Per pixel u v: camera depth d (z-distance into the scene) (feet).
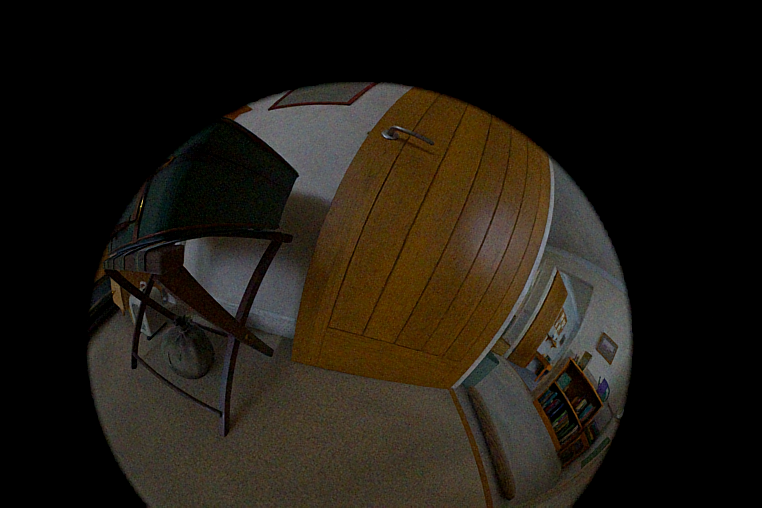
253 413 1.356
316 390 1.926
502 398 3.265
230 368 1.081
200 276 1.743
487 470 1.400
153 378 0.826
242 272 1.853
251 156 0.260
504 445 1.868
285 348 2.306
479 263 1.400
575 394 2.014
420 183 0.913
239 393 1.450
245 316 1.168
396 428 1.823
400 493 1.104
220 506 0.423
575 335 2.513
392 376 2.403
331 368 2.237
